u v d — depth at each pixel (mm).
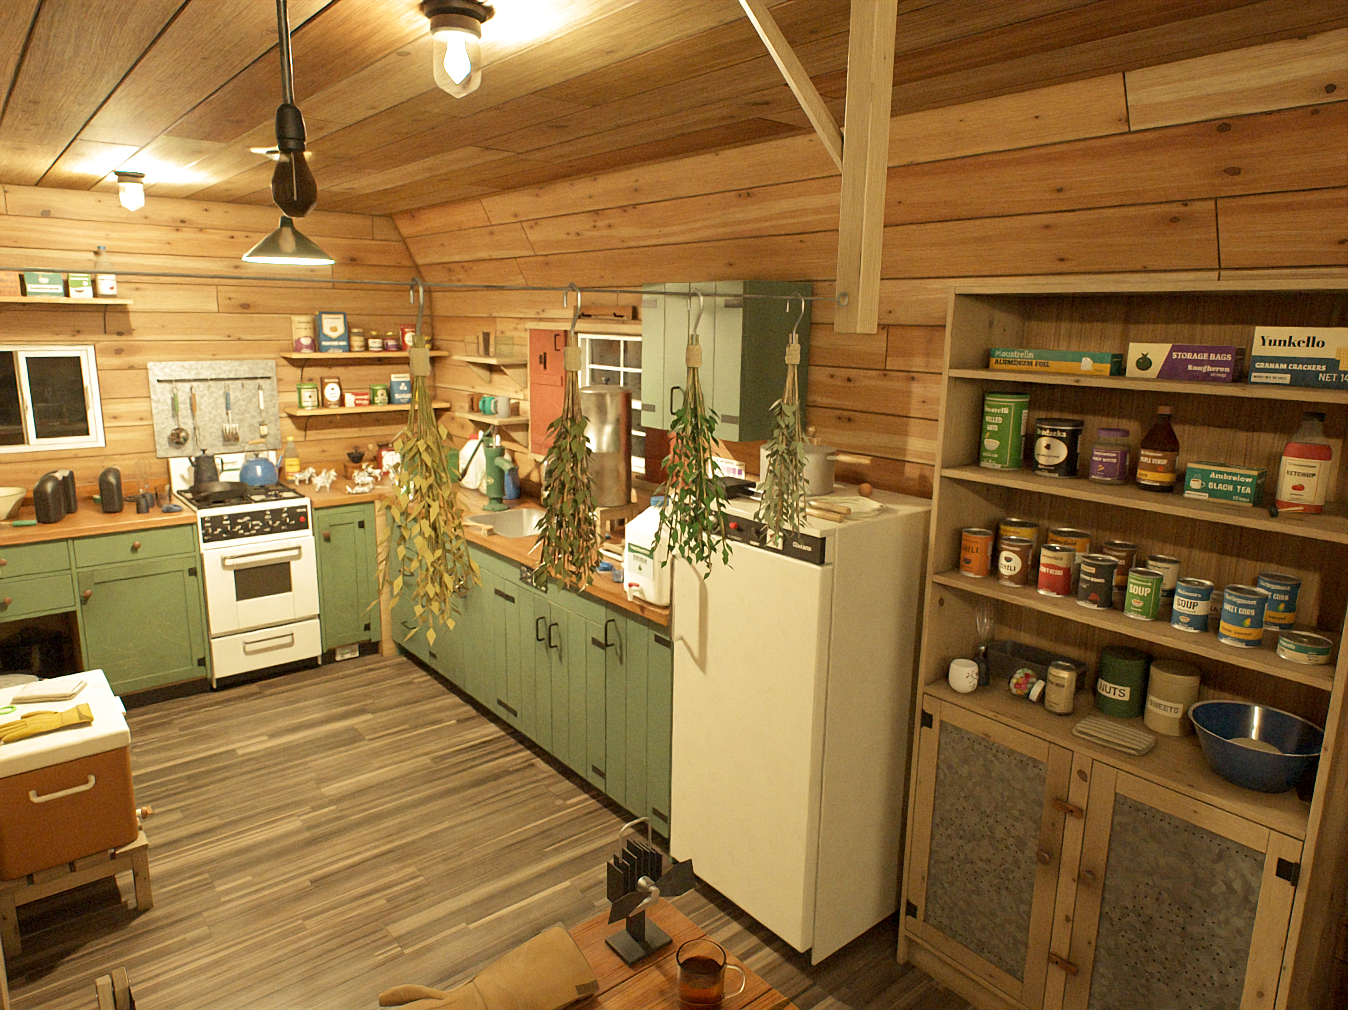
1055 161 2123
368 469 4758
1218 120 1835
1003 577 2198
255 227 4547
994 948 2276
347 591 4552
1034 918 2168
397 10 1579
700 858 2730
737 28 1651
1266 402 1949
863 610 2336
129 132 2717
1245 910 1797
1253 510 1774
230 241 4484
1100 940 2048
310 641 4454
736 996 1340
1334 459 1865
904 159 2415
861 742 2433
